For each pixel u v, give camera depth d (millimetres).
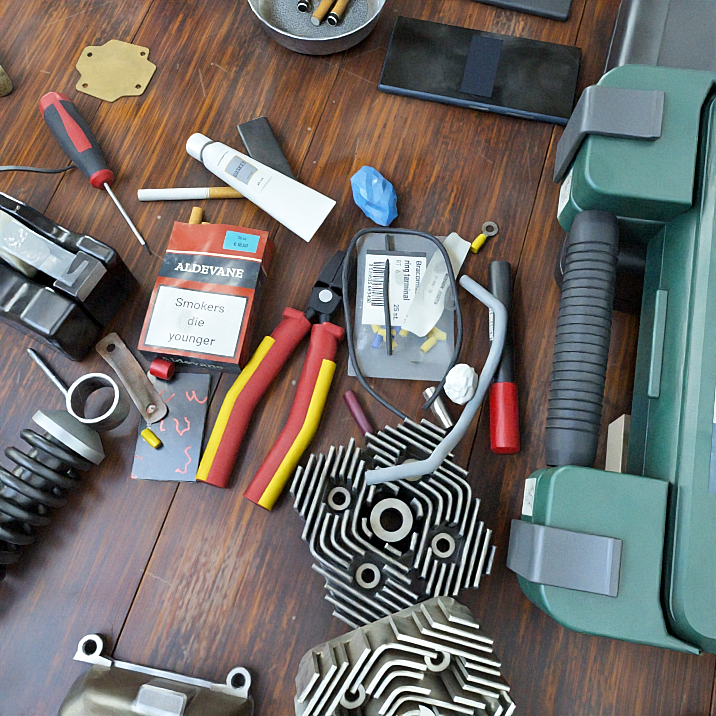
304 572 424
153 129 532
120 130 531
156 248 498
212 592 421
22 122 533
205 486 442
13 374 466
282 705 400
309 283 489
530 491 383
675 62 478
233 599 419
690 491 339
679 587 332
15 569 425
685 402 350
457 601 419
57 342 433
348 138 529
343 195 513
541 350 473
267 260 488
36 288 437
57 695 402
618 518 338
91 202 510
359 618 384
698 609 329
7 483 396
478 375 467
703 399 346
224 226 478
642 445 378
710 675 406
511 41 549
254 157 511
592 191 373
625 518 338
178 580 423
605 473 342
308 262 494
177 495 440
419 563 391
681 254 372
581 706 400
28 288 442
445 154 525
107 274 445
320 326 463
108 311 468
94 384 441
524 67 541
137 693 372
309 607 418
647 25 486
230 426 440
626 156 372
